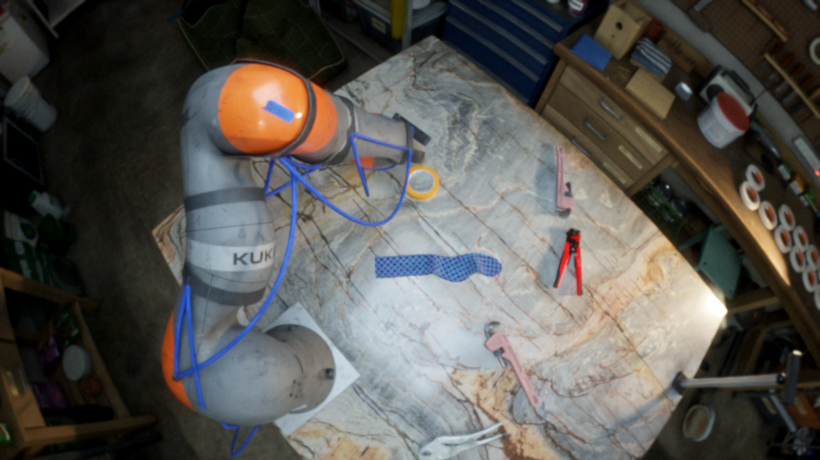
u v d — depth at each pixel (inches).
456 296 37.31
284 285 37.22
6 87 85.22
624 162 51.71
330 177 42.14
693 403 58.92
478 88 48.08
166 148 79.91
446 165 43.13
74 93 89.46
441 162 43.27
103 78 91.31
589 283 38.02
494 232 40.08
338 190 41.53
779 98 35.61
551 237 40.02
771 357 56.80
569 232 39.74
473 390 33.68
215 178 17.18
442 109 46.37
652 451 55.53
